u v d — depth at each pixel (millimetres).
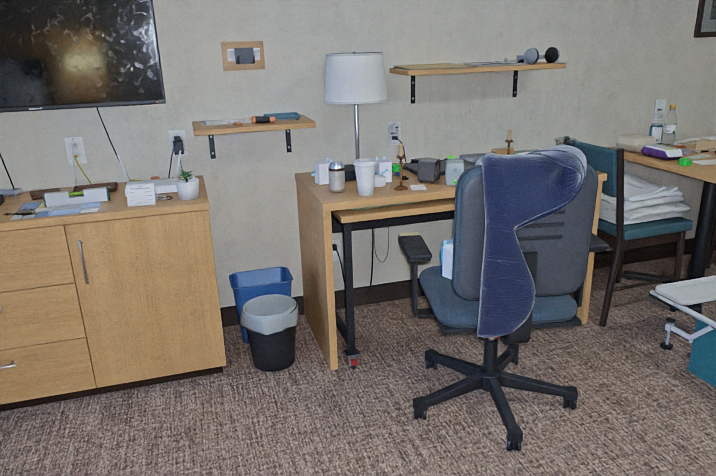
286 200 2839
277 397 2348
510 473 1909
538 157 1688
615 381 2390
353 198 2327
